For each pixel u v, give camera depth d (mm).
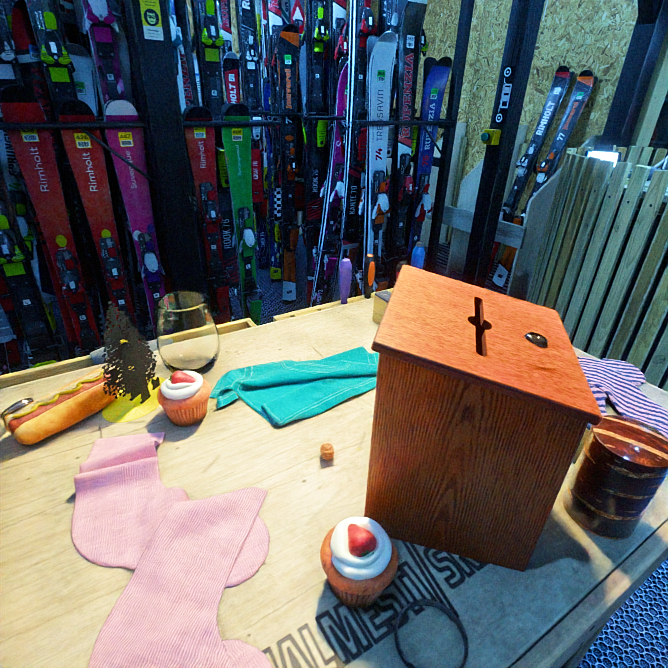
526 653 369
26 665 350
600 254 1611
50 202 1243
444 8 3489
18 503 491
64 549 443
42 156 1193
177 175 1341
